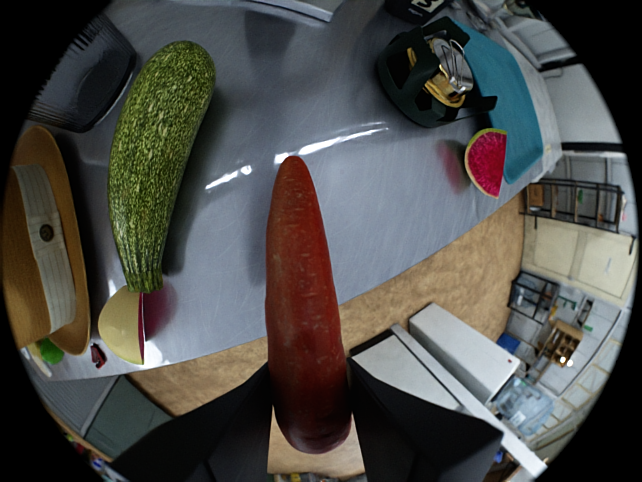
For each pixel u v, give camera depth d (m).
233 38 0.086
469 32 0.109
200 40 0.078
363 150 0.135
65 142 0.055
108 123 0.073
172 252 0.116
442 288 1.487
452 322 1.165
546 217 1.306
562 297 1.222
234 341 0.144
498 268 1.796
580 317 0.892
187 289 0.125
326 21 0.097
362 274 0.159
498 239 1.651
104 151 0.079
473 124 0.159
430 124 0.133
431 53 0.066
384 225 0.154
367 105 0.127
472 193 0.177
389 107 0.131
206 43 0.081
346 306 1.244
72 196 0.067
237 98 0.104
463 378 0.814
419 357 1.023
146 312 0.118
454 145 0.157
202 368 1.089
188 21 0.065
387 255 0.162
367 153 0.137
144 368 0.125
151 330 0.122
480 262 1.606
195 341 0.135
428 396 0.748
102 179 0.084
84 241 0.087
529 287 1.746
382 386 0.054
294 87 0.111
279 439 1.555
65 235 0.074
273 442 1.556
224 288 0.133
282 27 0.092
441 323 1.212
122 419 0.530
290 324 0.063
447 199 0.168
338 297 0.159
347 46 0.109
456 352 0.925
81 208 0.080
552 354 1.314
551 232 1.403
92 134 0.069
